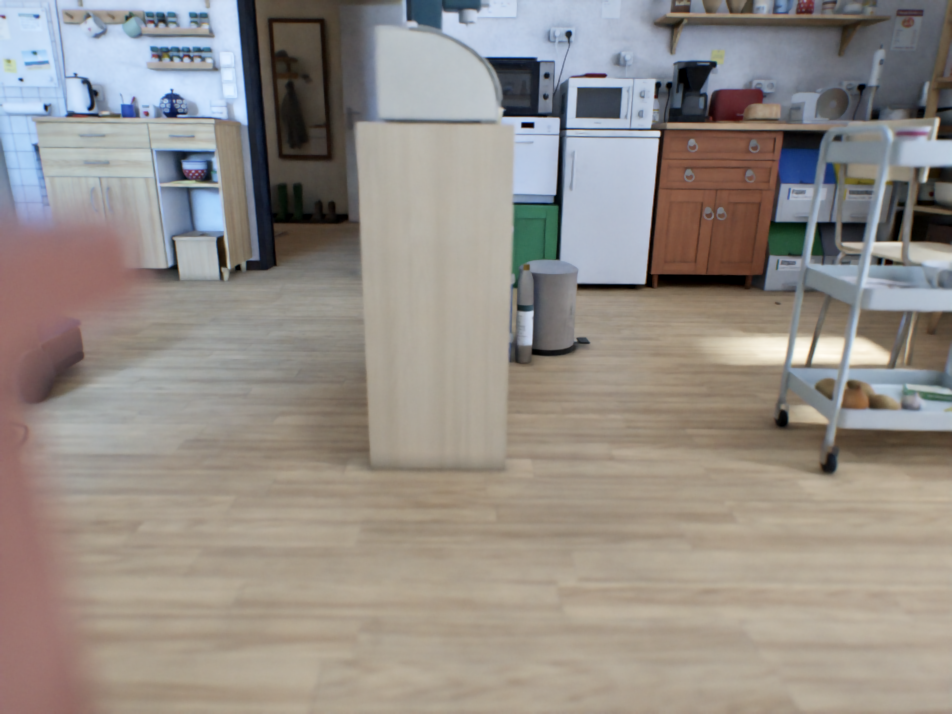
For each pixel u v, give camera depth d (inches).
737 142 131.05
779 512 54.91
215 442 66.73
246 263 157.90
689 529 52.32
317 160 259.58
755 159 131.80
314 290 136.82
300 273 154.75
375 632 40.91
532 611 42.90
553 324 94.00
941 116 143.24
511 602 43.73
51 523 7.04
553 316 93.63
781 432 70.42
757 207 135.00
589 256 136.63
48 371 77.59
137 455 63.78
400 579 45.94
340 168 260.52
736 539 51.04
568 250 136.24
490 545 49.96
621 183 132.04
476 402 59.51
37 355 5.07
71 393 79.38
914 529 52.63
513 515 54.05
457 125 52.14
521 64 127.77
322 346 98.87
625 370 89.55
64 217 5.50
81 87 138.53
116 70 144.90
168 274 152.00
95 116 140.97
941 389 67.67
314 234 222.33
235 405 76.22
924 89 141.93
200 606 43.05
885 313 122.32
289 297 130.36
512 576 46.38
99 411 74.13
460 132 52.30
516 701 35.93
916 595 44.82
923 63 144.34
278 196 263.91
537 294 93.06
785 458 64.50
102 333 104.46
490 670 38.04
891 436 69.71
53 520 7.07
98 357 92.77
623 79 130.25
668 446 66.85
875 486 59.30
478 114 51.96
